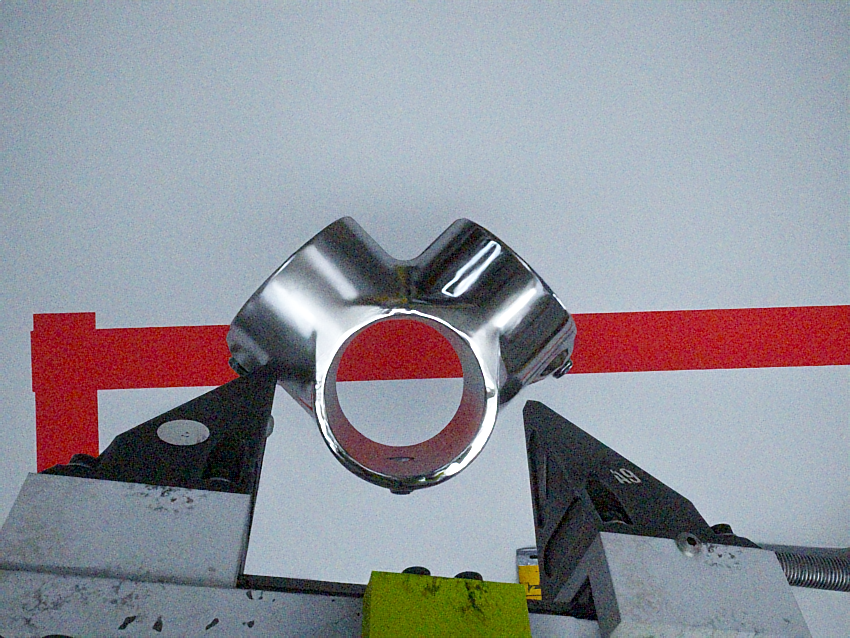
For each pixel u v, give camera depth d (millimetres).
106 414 414
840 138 423
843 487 423
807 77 423
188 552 133
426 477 193
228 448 165
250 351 206
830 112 423
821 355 423
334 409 218
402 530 418
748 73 422
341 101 417
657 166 421
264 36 416
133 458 151
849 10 423
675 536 163
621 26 421
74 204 414
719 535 167
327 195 417
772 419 422
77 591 123
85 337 414
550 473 190
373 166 417
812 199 423
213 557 133
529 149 419
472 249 201
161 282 415
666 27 421
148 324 415
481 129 419
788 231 422
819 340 423
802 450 422
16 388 413
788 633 147
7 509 413
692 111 421
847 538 423
